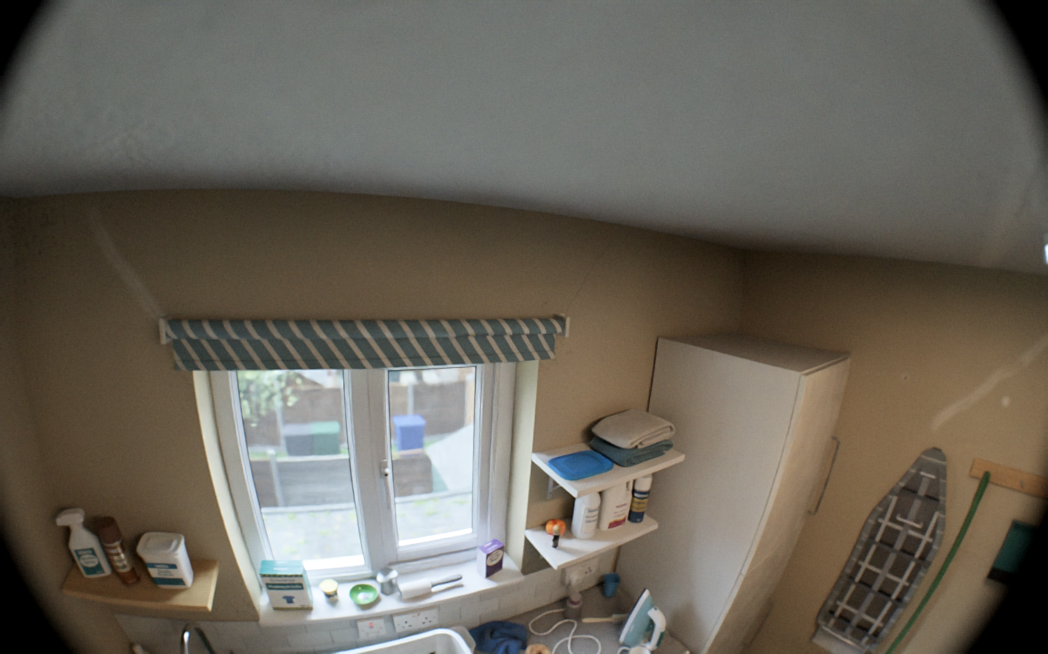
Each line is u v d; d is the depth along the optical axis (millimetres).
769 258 1430
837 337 1152
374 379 1027
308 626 829
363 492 1025
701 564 1033
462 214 939
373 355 865
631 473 1006
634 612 1038
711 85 233
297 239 766
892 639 659
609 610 1219
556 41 208
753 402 951
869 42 124
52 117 170
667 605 1126
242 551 803
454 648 870
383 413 1049
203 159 434
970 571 498
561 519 1220
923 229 472
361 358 852
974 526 546
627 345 1247
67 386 499
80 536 432
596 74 248
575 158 486
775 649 1106
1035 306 464
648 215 922
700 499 1082
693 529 1088
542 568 1223
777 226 798
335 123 360
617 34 191
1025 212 207
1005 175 168
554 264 1078
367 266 849
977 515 548
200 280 668
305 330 750
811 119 241
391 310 888
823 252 1156
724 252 1456
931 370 807
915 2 80
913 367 870
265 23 163
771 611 1194
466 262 960
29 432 411
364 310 858
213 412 796
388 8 170
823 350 1139
